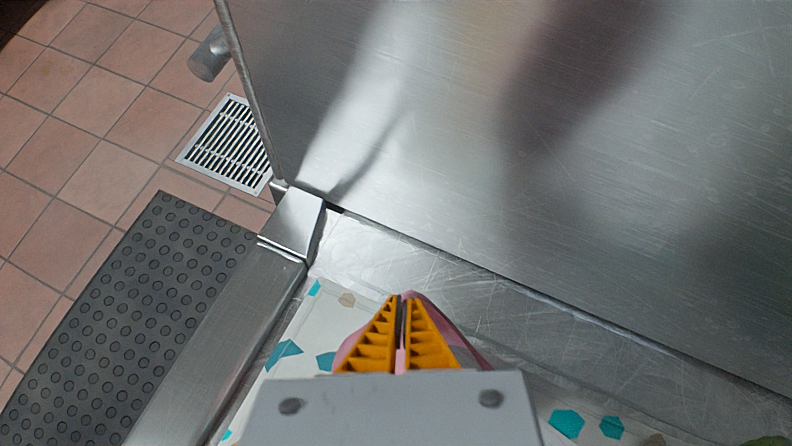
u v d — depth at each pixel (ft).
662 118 1.028
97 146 5.624
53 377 4.603
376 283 1.807
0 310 4.892
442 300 1.776
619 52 0.961
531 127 1.199
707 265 1.294
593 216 1.343
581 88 1.059
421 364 0.708
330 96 1.433
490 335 1.723
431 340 0.773
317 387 0.593
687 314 1.488
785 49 0.804
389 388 0.582
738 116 0.946
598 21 0.932
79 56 6.170
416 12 1.092
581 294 1.653
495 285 1.792
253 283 1.757
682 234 1.251
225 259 5.022
